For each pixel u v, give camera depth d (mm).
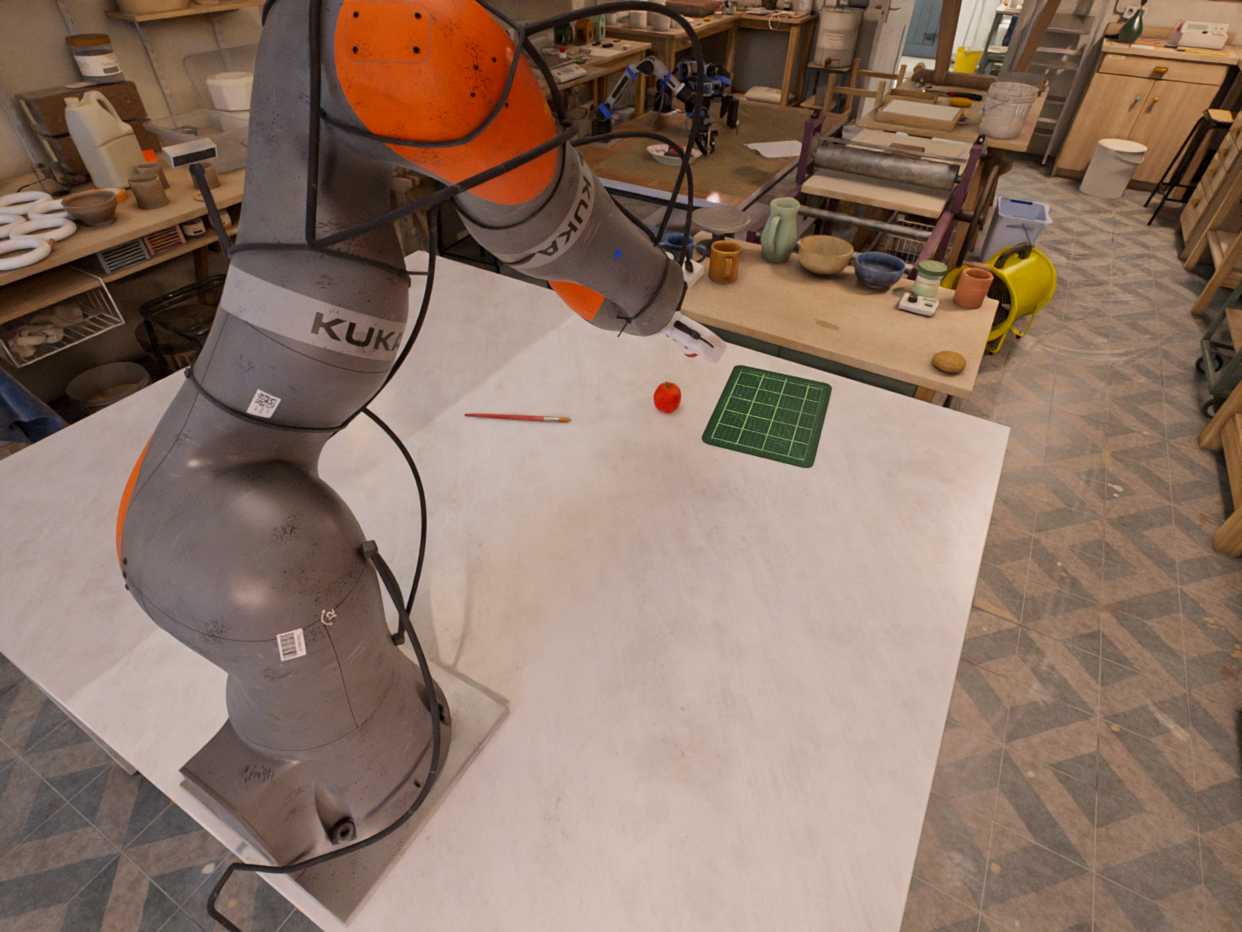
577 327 1628
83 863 1513
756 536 1117
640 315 796
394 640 737
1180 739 1781
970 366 1569
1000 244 3819
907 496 1197
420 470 1226
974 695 1868
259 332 487
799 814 784
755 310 1756
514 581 1036
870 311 1763
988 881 1518
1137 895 1502
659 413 1371
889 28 5206
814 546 1102
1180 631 2042
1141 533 2352
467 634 962
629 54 4755
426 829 764
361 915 700
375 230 524
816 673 925
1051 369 3148
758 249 2050
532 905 710
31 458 1232
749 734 856
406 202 3022
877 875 737
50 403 2810
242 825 634
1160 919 1468
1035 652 1977
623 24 5229
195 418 521
